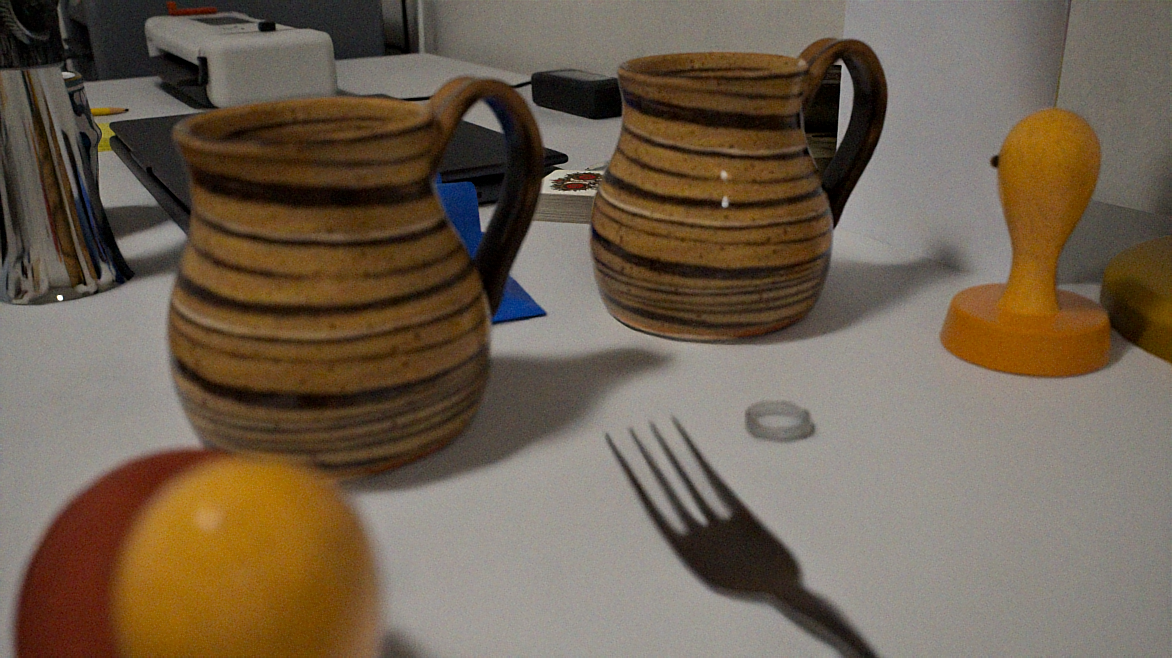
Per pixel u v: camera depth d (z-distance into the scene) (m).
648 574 0.253
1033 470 0.296
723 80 0.361
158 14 1.234
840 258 0.486
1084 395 0.341
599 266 0.404
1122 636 0.227
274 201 0.272
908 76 0.472
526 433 0.325
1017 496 0.283
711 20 0.903
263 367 0.276
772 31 0.838
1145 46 0.578
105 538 0.174
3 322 0.433
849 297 0.435
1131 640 0.226
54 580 0.172
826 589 0.246
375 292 0.280
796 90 0.377
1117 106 0.599
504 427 0.330
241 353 0.276
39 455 0.320
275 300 0.275
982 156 0.443
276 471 0.128
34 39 0.421
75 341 0.410
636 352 0.385
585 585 0.250
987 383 0.352
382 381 0.282
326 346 0.275
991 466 0.299
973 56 0.437
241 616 0.117
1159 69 0.574
